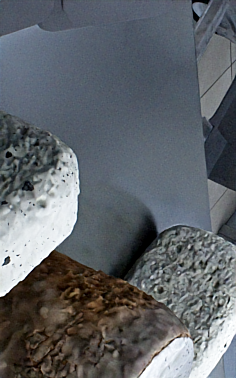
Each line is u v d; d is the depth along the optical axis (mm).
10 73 273
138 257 430
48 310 266
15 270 204
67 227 223
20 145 221
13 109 282
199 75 2375
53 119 307
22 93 283
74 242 362
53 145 225
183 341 277
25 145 222
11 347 263
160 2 130
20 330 263
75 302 268
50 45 286
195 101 413
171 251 422
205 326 397
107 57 323
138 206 405
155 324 269
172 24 358
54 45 288
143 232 423
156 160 401
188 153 432
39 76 288
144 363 256
